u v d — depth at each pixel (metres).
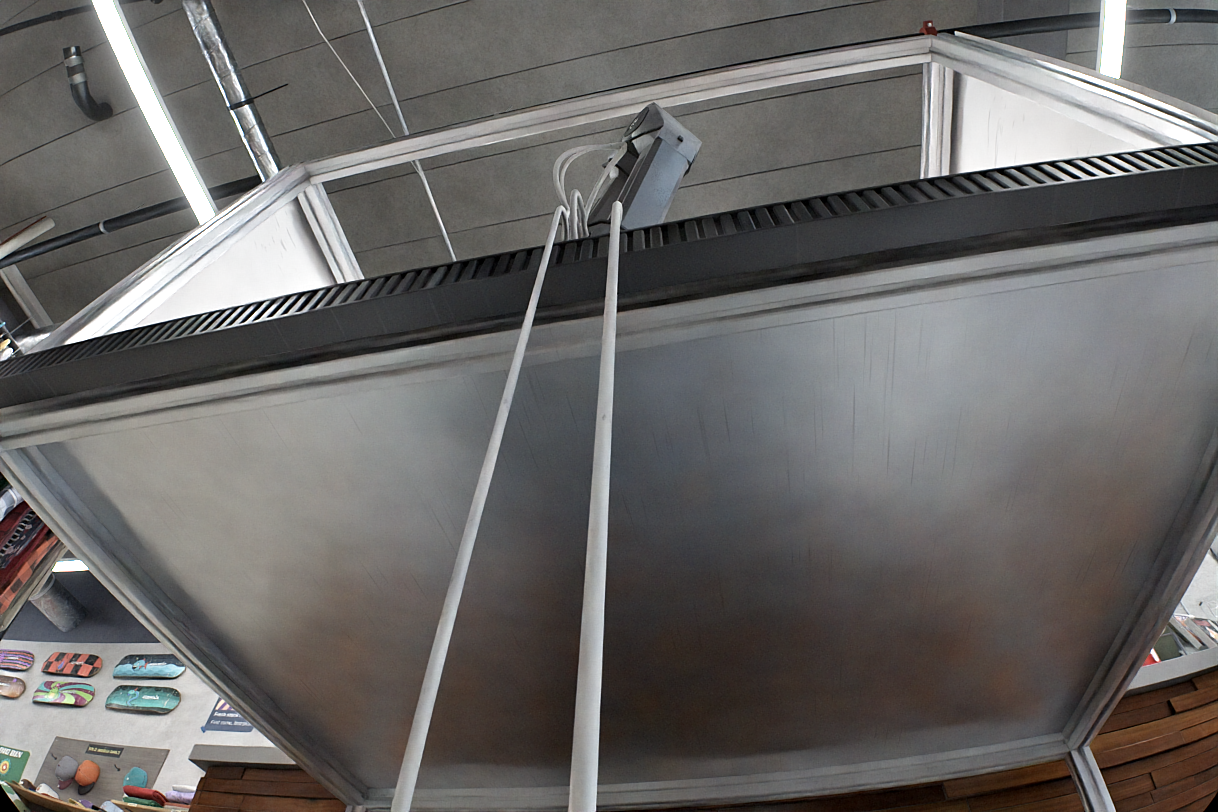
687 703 0.809
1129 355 0.483
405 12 3.142
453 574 0.181
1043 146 0.825
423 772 0.975
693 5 3.100
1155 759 0.878
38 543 2.014
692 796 0.931
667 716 0.831
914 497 0.580
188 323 0.493
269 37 3.205
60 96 3.350
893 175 3.569
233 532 0.639
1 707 4.552
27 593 1.880
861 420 0.529
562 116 1.111
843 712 0.821
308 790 1.159
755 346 0.489
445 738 0.894
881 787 0.902
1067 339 0.477
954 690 0.789
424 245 3.905
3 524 1.875
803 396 0.516
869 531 0.608
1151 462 0.551
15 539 1.884
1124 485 0.568
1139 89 0.625
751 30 3.159
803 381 0.507
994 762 0.867
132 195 3.728
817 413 0.526
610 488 0.583
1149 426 0.526
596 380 0.512
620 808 0.956
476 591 0.679
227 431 0.556
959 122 1.073
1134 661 0.709
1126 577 0.652
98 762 4.027
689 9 3.112
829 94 3.328
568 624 0.710
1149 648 0.685
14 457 0.552
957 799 0.933
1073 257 0.410
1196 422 0.522
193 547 0.657
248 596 0.705
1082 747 0.846
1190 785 0.812
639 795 0.949
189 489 0.603
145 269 0.798
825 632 0.709
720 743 0.878
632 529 0.615
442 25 3.179
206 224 0.933
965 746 0.892
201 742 4.107
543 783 0.979
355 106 3.424
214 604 0.720
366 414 0.539
